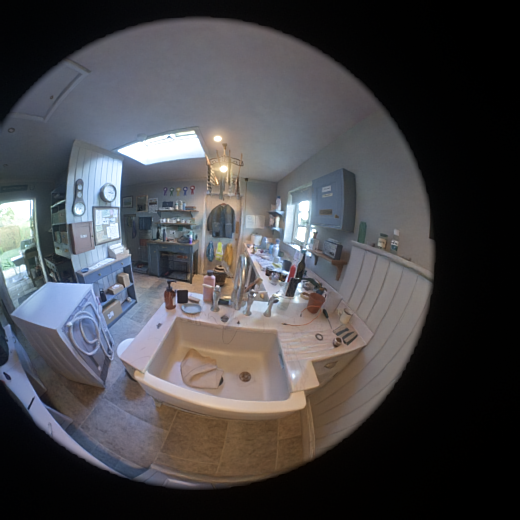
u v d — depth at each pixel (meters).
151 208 3.269
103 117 0.568
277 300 0.605
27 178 0.784
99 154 1.096
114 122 0.688
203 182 2.812
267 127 0.786
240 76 0.301
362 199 0.436
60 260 1.379
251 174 2.225
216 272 2.687
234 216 2.848
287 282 1.082
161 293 2.458
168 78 0.340
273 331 0.578
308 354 0.370
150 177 2.688
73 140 0.690
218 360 0.628
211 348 0.700
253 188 2.589
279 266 1.445
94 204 1.262
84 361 0.554
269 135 0.904
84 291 0.841
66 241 1.066
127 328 1.500
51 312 0.504
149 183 3.097
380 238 0.285
